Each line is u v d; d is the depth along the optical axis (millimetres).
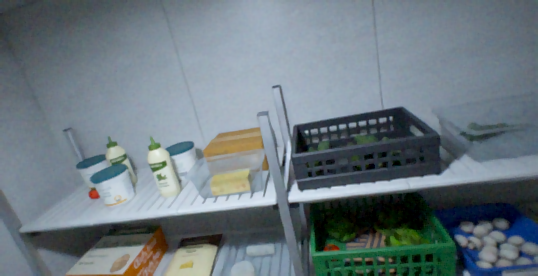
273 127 1258
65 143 1465
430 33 1036
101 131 1405
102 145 1434
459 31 1019
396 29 1048
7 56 1301
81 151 1441
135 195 1145
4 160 1219
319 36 1097
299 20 1088
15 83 1317
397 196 1283
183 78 1242
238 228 1486
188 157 1142
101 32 1226
